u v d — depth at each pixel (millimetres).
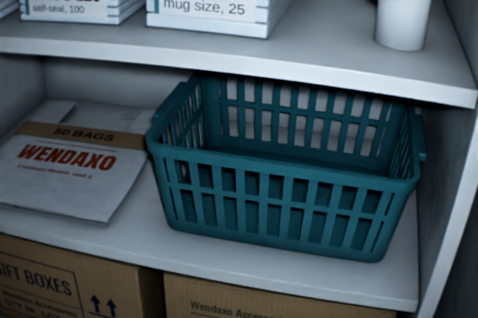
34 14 580
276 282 632
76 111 966
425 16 520
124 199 749
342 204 750
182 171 753
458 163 519
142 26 567
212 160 610
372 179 575
